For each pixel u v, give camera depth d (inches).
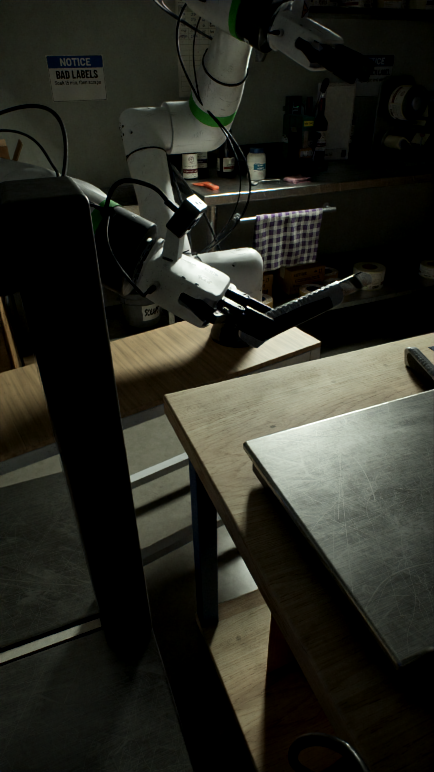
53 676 21.22
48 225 12.12
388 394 32.13
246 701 38.87
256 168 84.20
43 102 86.06
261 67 96.56
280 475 22.82
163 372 49.57
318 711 38.17
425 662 16.30
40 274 12.65
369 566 18.59
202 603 42.06
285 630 19.63
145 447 79.73
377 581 18.04
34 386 47.75
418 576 18.18
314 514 20.80
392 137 99.05
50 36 81.70
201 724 45.84
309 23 31.42
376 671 17.44
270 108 101.26
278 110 102.07
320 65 32.64
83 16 81.98
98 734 19.32
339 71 30.90
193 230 108.49
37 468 75.91
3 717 19.87
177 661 50.81
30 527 28.21
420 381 33.38
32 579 25.31
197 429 29.34
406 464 23.30
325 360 35.96
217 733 45.19
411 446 24.39
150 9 84.97
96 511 17.58
